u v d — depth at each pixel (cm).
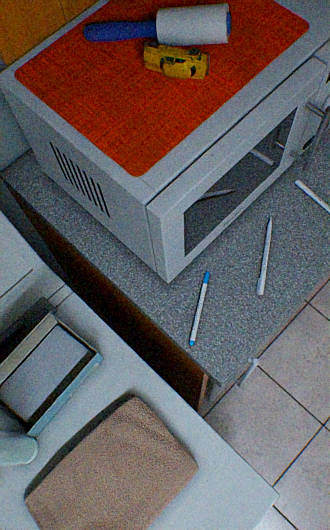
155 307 87.0
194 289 88.0
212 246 91.1
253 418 165.8
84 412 80.1
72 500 72.6
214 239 91.6
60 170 85.1
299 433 163.5
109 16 76.3
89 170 71.3
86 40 74.6
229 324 85.3
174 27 68.5
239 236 91.6
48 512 72.2
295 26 74.1
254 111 68.9
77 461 74.4
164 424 76.5
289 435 163.4
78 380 78.5
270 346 174.8
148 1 77.2
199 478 75.8
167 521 73.7
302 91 71.0
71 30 75.5
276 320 85.3
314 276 88.1
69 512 71.7
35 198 96.3
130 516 71.8
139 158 66.1
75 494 72.6
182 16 68.0
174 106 69.2
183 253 81.2
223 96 69.6
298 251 90.1
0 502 75.5
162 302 87.3
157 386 81.3
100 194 76.7
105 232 93.0
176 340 84.6
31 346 69.1
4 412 75.4
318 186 95.1
